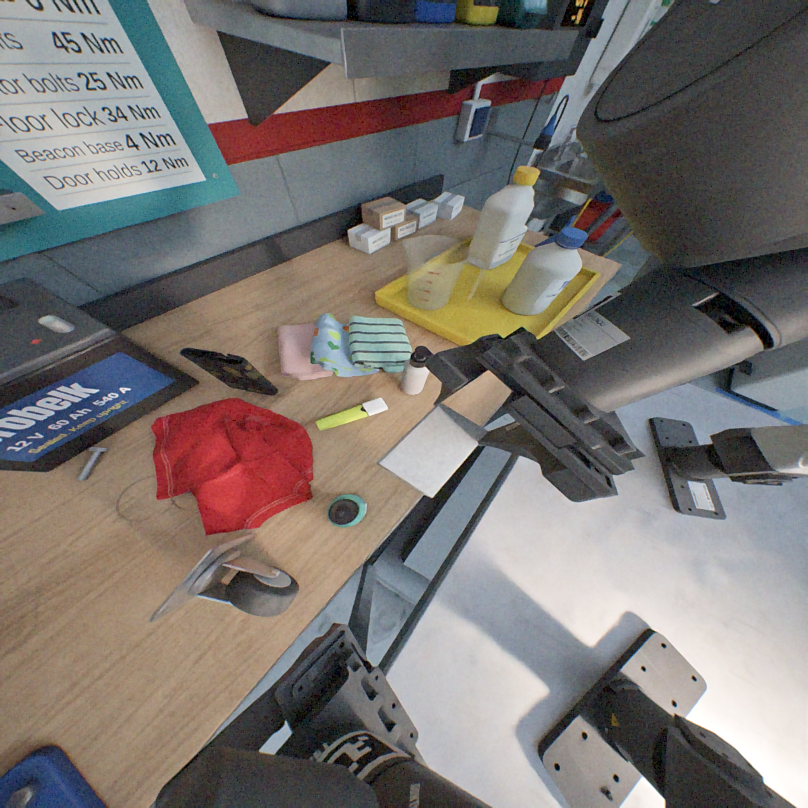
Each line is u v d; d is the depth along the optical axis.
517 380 0.100
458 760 0.254
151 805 0.244
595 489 0.101
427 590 0.351
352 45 0.284
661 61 0.054
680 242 0.072
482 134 0.904
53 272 0.408
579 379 0.110
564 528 0.373
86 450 0.396
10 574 0.316
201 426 0.408
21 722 0.260
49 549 0.332
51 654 0.286
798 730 0.287
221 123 0.428
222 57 0.381
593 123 0.062
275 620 0.316
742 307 0.083
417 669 0.285
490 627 0.309
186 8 0.333
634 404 0.499
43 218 0.349
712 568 0.363
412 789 0.100
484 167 1.049
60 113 0.306
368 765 0.115
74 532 0.343
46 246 0.368
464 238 0.808
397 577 0.930
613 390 0.107
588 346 0.106
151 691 0.278
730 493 0.423
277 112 0.469
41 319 0.289
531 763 0.258
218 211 0.508
